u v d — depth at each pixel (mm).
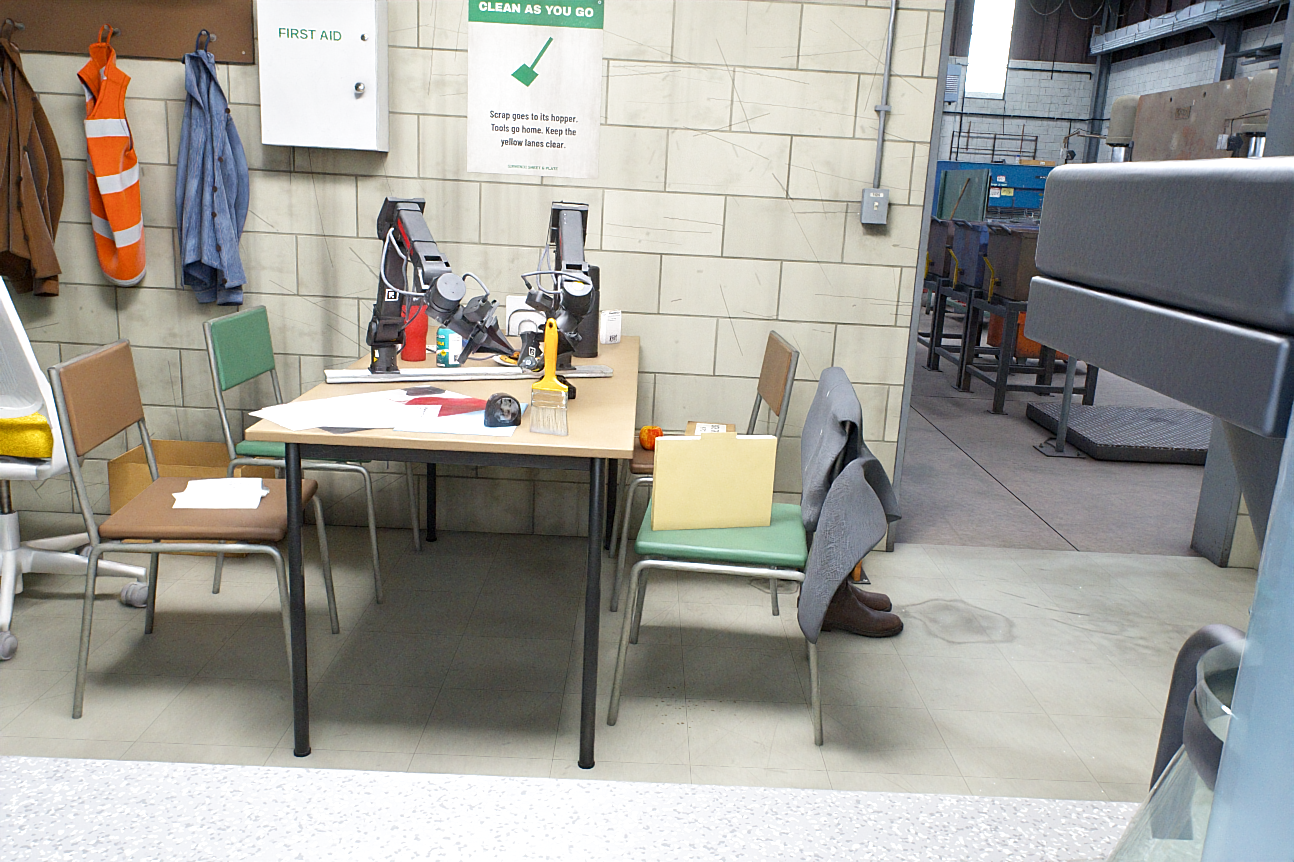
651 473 3034
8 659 2607
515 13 3298
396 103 3360
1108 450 5220
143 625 2835
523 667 2714
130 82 3336
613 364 2955
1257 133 12151
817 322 3543
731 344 3558
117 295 3496
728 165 3418
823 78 3357
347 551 3457
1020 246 6089
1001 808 606
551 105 3365
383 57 3267
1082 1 27760
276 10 3148
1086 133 28336
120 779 587
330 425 2088
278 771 603
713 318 3536
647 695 2602
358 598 3088
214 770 601
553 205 2457
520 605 3102
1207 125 13427
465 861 534
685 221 3459
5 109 3206
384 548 3503
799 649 2909
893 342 3562
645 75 3348
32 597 2972
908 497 4425
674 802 594
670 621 3047
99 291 3492
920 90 3369
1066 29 27922
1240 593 3522
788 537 2461
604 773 2251
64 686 2491
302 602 2174
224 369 2968
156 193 3419
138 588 2924
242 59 3307
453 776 608
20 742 2247
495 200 3436
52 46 3291
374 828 556
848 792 613
